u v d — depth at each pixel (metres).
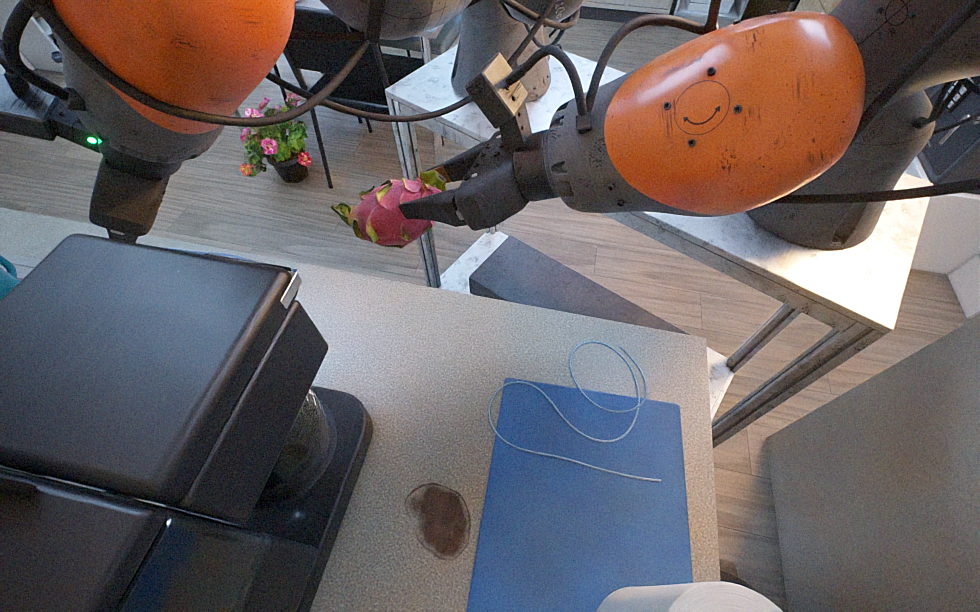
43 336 0.301
